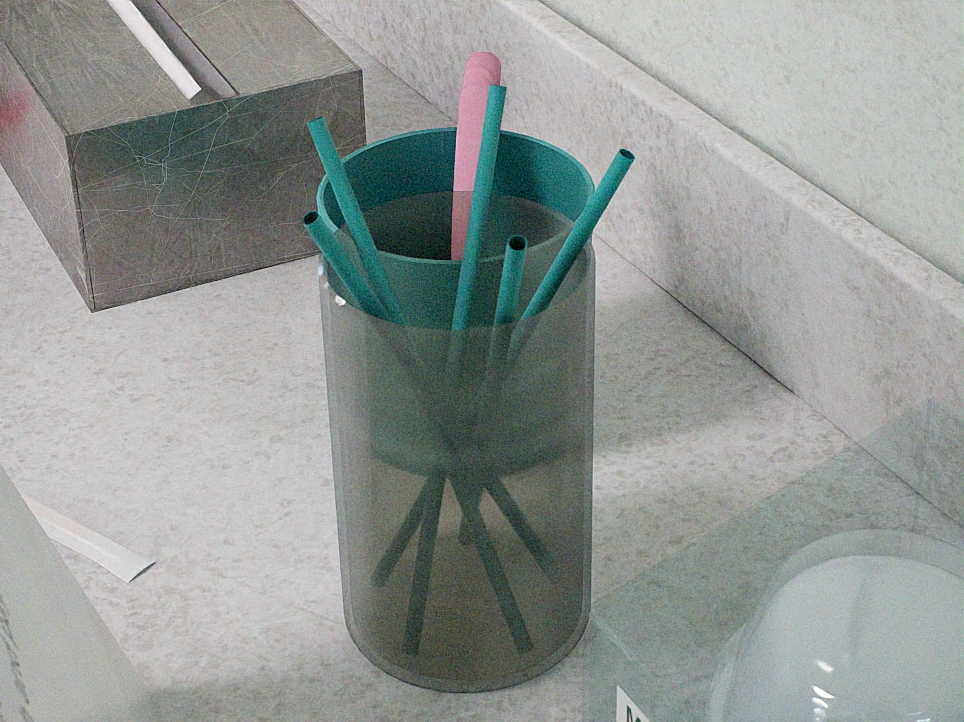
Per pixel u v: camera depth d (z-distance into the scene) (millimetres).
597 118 923
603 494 794
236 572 759
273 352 882
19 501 636
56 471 814
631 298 913
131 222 897
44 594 597
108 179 882
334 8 1152
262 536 776
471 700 699
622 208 927
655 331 890
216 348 886
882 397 790
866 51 769
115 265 905
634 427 831
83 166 873
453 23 1024
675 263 900
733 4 838
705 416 836
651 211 905
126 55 927
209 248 922
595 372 864
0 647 499
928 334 752
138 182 889
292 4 971
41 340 894
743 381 856
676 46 886
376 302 633
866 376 795
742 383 855
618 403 845
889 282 764
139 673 714
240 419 841
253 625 734
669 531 774
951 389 749
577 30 939
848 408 813
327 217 768
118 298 914
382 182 827
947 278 752
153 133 880
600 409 842
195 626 734
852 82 782
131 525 784
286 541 773
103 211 888
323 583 752
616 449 818
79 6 974
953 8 718
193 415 844
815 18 791
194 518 786
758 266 840
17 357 883
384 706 697
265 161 912
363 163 816
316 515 786
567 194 812
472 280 686
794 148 829
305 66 914
